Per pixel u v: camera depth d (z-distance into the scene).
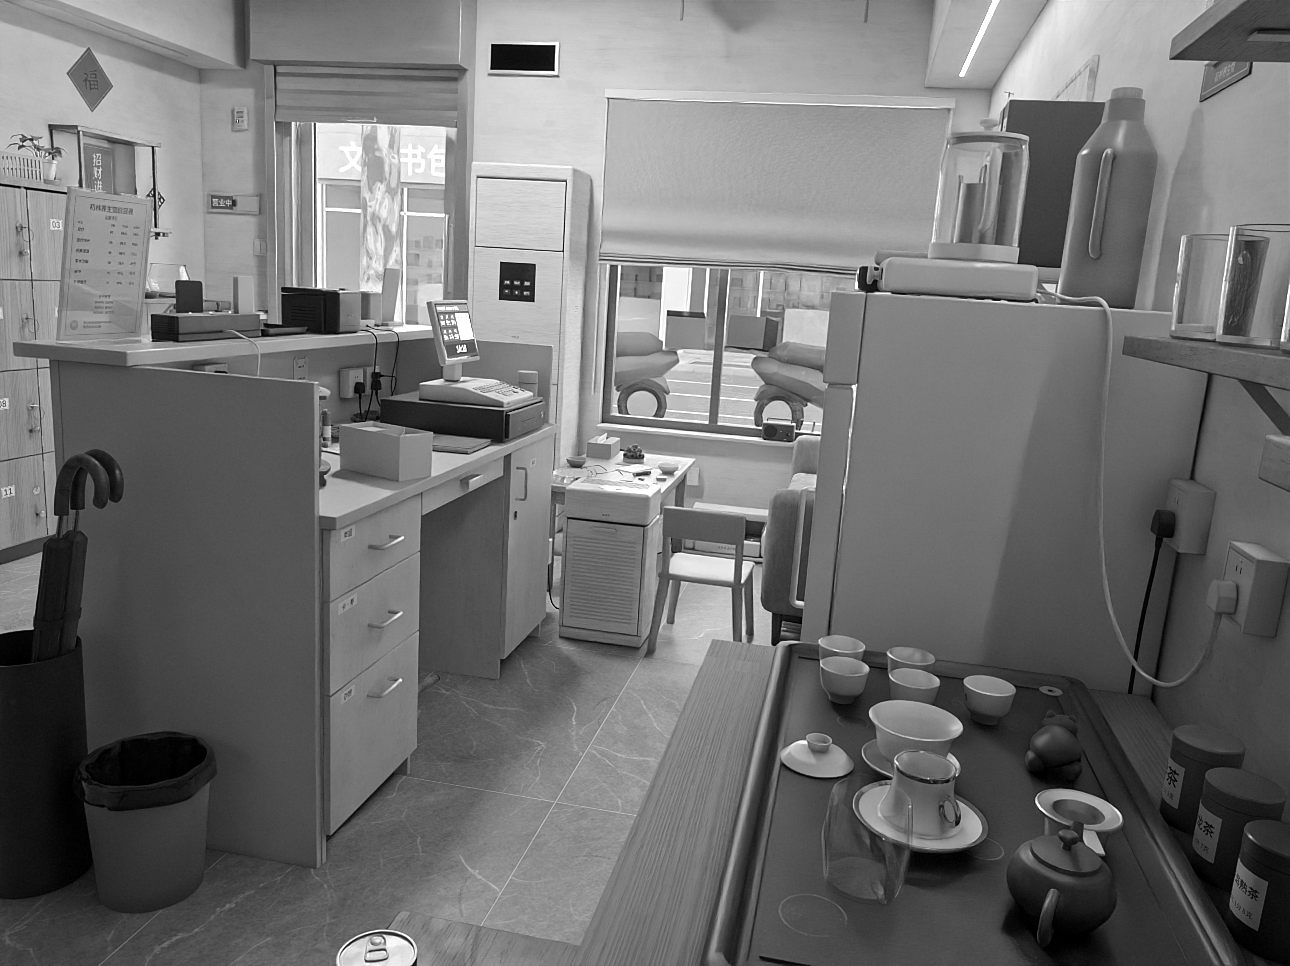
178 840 1.885
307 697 1.980
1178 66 1.651
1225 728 1.184
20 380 3.793
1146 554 1.405
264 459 1.900
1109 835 0.961
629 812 2.355
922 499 1.454
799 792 1.004
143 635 2.033
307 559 1.922
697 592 4.083
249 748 2.032
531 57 4.758
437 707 2.852
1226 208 1.361
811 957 0.756
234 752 2.041
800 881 0.852
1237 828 0.909
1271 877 0.817
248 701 2.011
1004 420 1.410
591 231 4.880
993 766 1.089
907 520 1.465
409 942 1.036
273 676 1.987
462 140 4.839
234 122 5.153
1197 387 1.351
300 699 1.985
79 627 2.062
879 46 4.460
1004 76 3.998
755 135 4.610
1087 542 1.418
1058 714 1.240
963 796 1.018
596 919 0.822
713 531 3.263
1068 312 1.367
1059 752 1.061
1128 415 1.376
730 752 1.134
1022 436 1.409
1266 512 1.134
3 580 3.681
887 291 1.475
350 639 2.052
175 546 1.977
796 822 0.947
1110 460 1.391
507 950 1.194
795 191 4.620
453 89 4.813
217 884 1.984
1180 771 1.021
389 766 2.306
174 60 4.952
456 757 2.566
